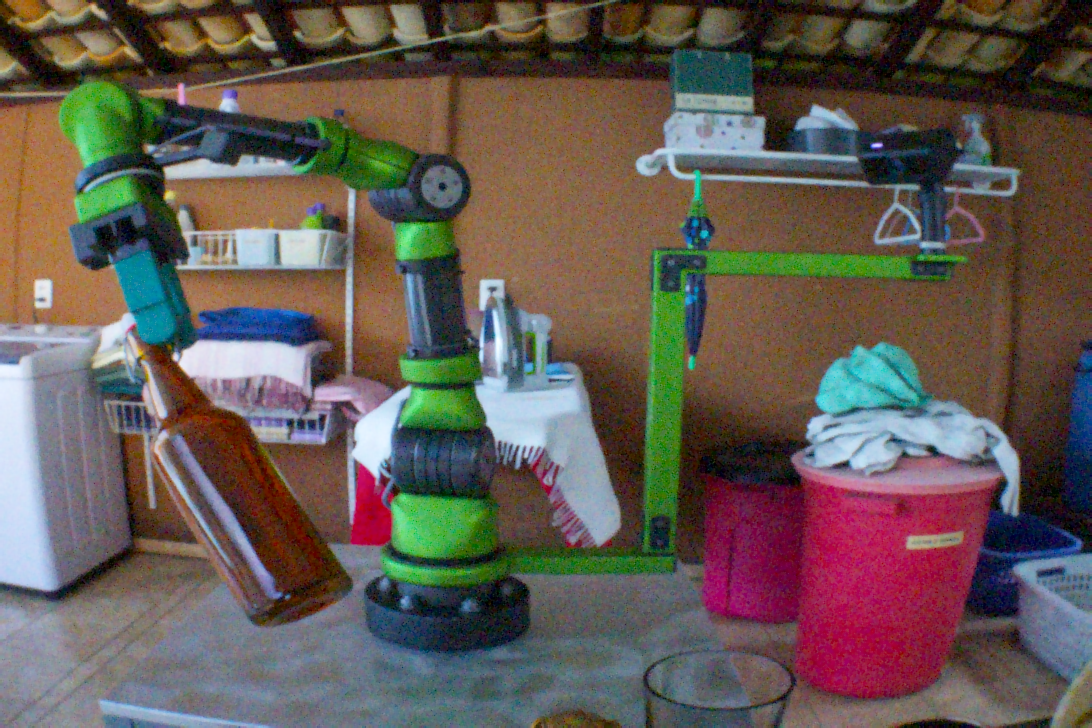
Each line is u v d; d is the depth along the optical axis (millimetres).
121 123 580
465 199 811
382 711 648
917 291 2865
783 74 2899
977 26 2598
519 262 2886
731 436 2900
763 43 2889
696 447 2904
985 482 1778
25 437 2280
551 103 2859
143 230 539
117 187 536
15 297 2920
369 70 2925
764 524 2432
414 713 648
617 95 2853
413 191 771
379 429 1656
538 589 986
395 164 756
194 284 2909
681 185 2864
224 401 2624
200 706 620
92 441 2665
